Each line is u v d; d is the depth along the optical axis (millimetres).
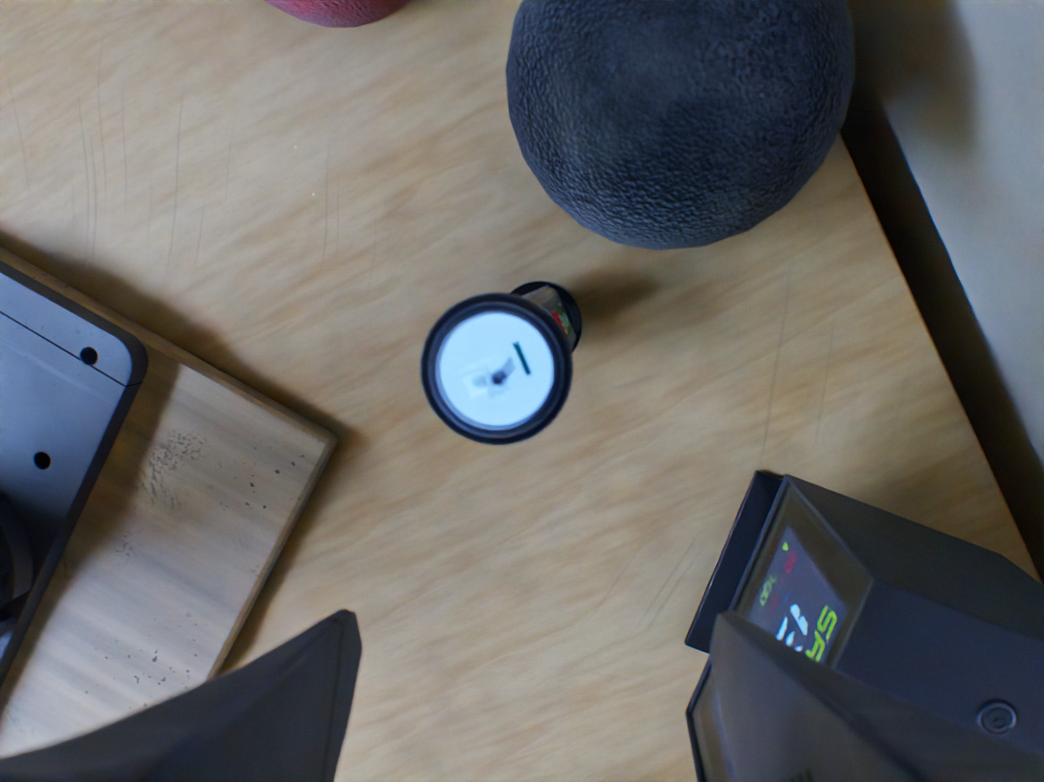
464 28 263
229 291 283
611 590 285
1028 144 198
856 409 268
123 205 282
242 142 275
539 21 180
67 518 280
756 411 271
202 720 89
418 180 271
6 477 278
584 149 180
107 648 295
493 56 263
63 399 272
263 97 272
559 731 294
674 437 275
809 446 271
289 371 285
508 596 289
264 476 280
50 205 285
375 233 275
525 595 288
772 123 173
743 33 166
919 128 251
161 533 287
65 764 72
